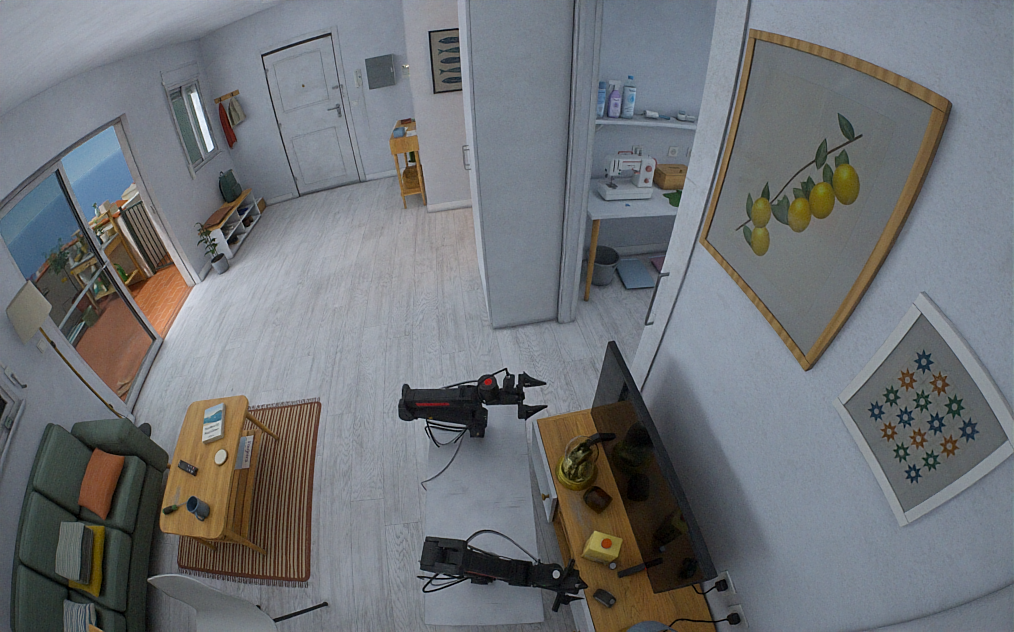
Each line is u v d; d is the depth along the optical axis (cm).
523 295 234.1
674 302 102.7
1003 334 18.1
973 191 19.5
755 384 72.5
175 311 265.0
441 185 349.3
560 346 239.4
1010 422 15.6
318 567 136.2
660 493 85.4
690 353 99.0
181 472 119.3
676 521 77.2
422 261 305.3
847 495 45.7
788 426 62.4
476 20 115.8
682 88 210.6
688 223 87.6
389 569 140.8
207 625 72.3
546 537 155.9
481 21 116.5
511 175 173.8
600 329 250.3
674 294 101.3
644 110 209.2
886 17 21.0
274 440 182.3
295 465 172.9
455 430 136.7
